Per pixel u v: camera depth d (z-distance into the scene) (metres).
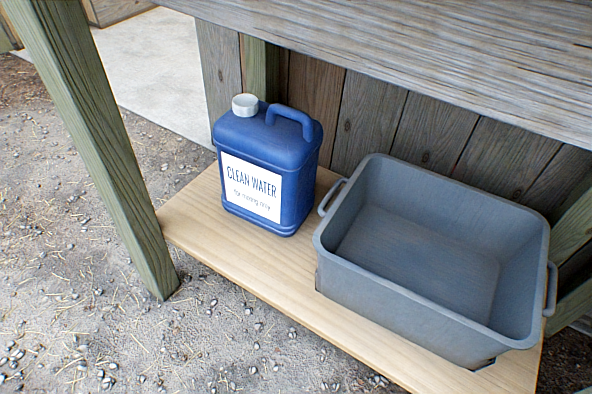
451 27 0.200
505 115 0.213
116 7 1.915
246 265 0.745
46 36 0.430
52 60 0.450
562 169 0.719
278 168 0.647
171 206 0.840
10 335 0.853
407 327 0.618
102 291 0.930
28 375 0.800
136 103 1.476
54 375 0.801
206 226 0.806
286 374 0.819
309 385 0.806
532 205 0.799
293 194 0.697
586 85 0.184
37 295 0.921
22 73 1.599
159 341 0.855
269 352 0.850
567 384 0.833
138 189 0.667
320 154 1.058
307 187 0.747
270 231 0.796
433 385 0.606
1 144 1.289
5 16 1.619
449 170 0.858
